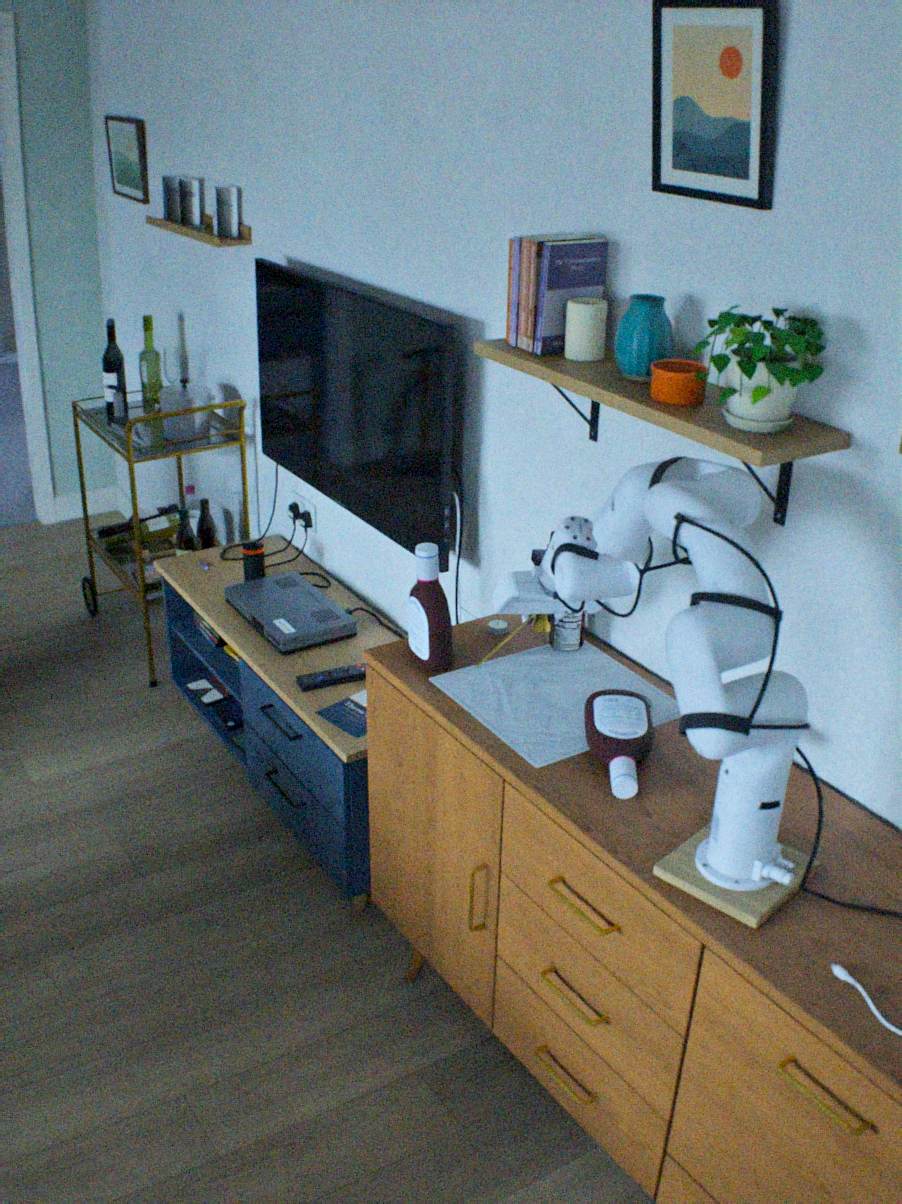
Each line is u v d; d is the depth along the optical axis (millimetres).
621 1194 2085
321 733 2614
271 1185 2078
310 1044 2413
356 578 3251
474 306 2476
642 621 2247
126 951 2638
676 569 2131
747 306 1837
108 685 3736
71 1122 2176
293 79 2923
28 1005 2458
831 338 1711
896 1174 1351
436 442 2525
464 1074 2354
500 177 2295
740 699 1508
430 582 2155
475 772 2020
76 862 2922
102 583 4423
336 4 2662
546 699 2136
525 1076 2353
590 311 1998
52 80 4245
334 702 2725
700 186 1840
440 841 2195
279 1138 2181
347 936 2727
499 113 2247
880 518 1713
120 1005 2481
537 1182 2110
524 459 2452
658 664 2235
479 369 2515
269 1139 2177
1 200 7253
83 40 4247
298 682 2780
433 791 2171
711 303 1901
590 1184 2107
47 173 4383
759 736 1516
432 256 2567
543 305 2022
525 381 2386
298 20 2833
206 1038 2411
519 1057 2133
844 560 1792
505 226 2320
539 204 2213
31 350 4612
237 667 3262
